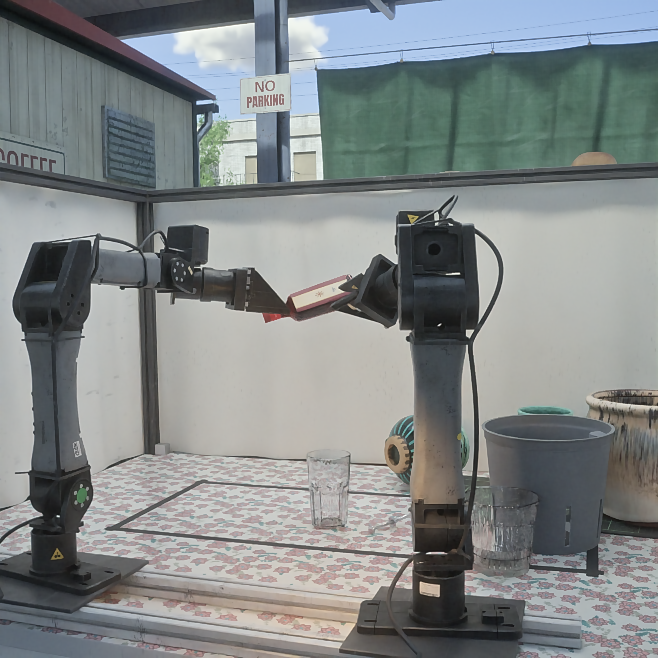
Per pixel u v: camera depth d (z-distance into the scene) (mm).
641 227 1667
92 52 3819
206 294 1352
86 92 3784
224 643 923
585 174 1650
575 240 1712
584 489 1223
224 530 1392
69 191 1719
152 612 970
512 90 4889
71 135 3673
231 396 1988
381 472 1799
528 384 1762
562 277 1727
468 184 1728
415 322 862
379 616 913
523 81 4876
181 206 2000
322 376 1920
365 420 1888
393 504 1539
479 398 1786
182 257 1317
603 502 1272
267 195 1879
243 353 1979
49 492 1050
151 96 4379
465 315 858
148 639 949
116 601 1080
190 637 937
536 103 4906
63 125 3613
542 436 1405
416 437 894
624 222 1672
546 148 4966
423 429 885
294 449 1950
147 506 1548
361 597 1014
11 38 3260
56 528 1034
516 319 1756
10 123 3268
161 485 1710
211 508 1530
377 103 5169
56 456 1037
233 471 1831
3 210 1541
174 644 938
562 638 920
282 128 5240
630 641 931
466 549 893
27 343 1058
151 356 2004
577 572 1159
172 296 1339
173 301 1344
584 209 1700
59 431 1057
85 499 1083
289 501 1572
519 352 1759
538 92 4884
